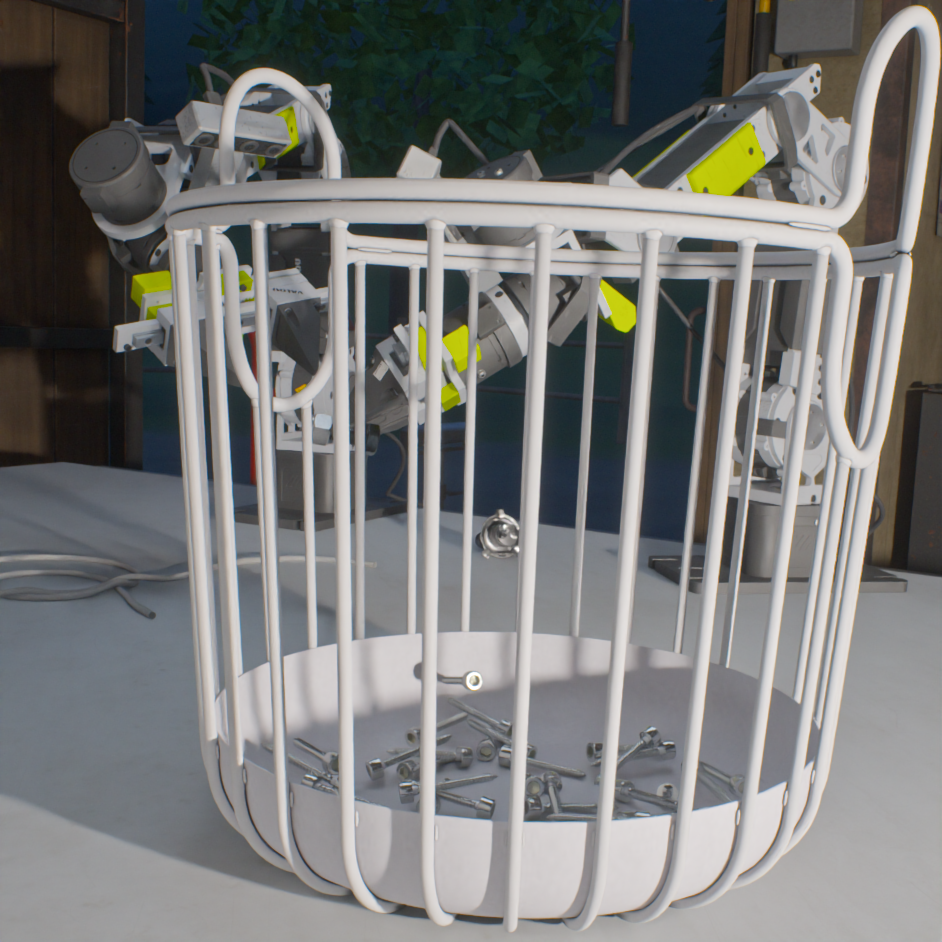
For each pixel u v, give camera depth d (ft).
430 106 48.254
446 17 48.098
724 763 1.967
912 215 1.515
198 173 3.185
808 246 1.288
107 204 3.068
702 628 1.334
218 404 1.408
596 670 2.184
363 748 2.020
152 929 1.443
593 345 2.147
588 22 40.124
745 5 7.851
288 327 3.201
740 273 1.252
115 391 8.462
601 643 2.178
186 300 1.481
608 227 1.198
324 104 4.017
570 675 2.195
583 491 2.171
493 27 47.280
